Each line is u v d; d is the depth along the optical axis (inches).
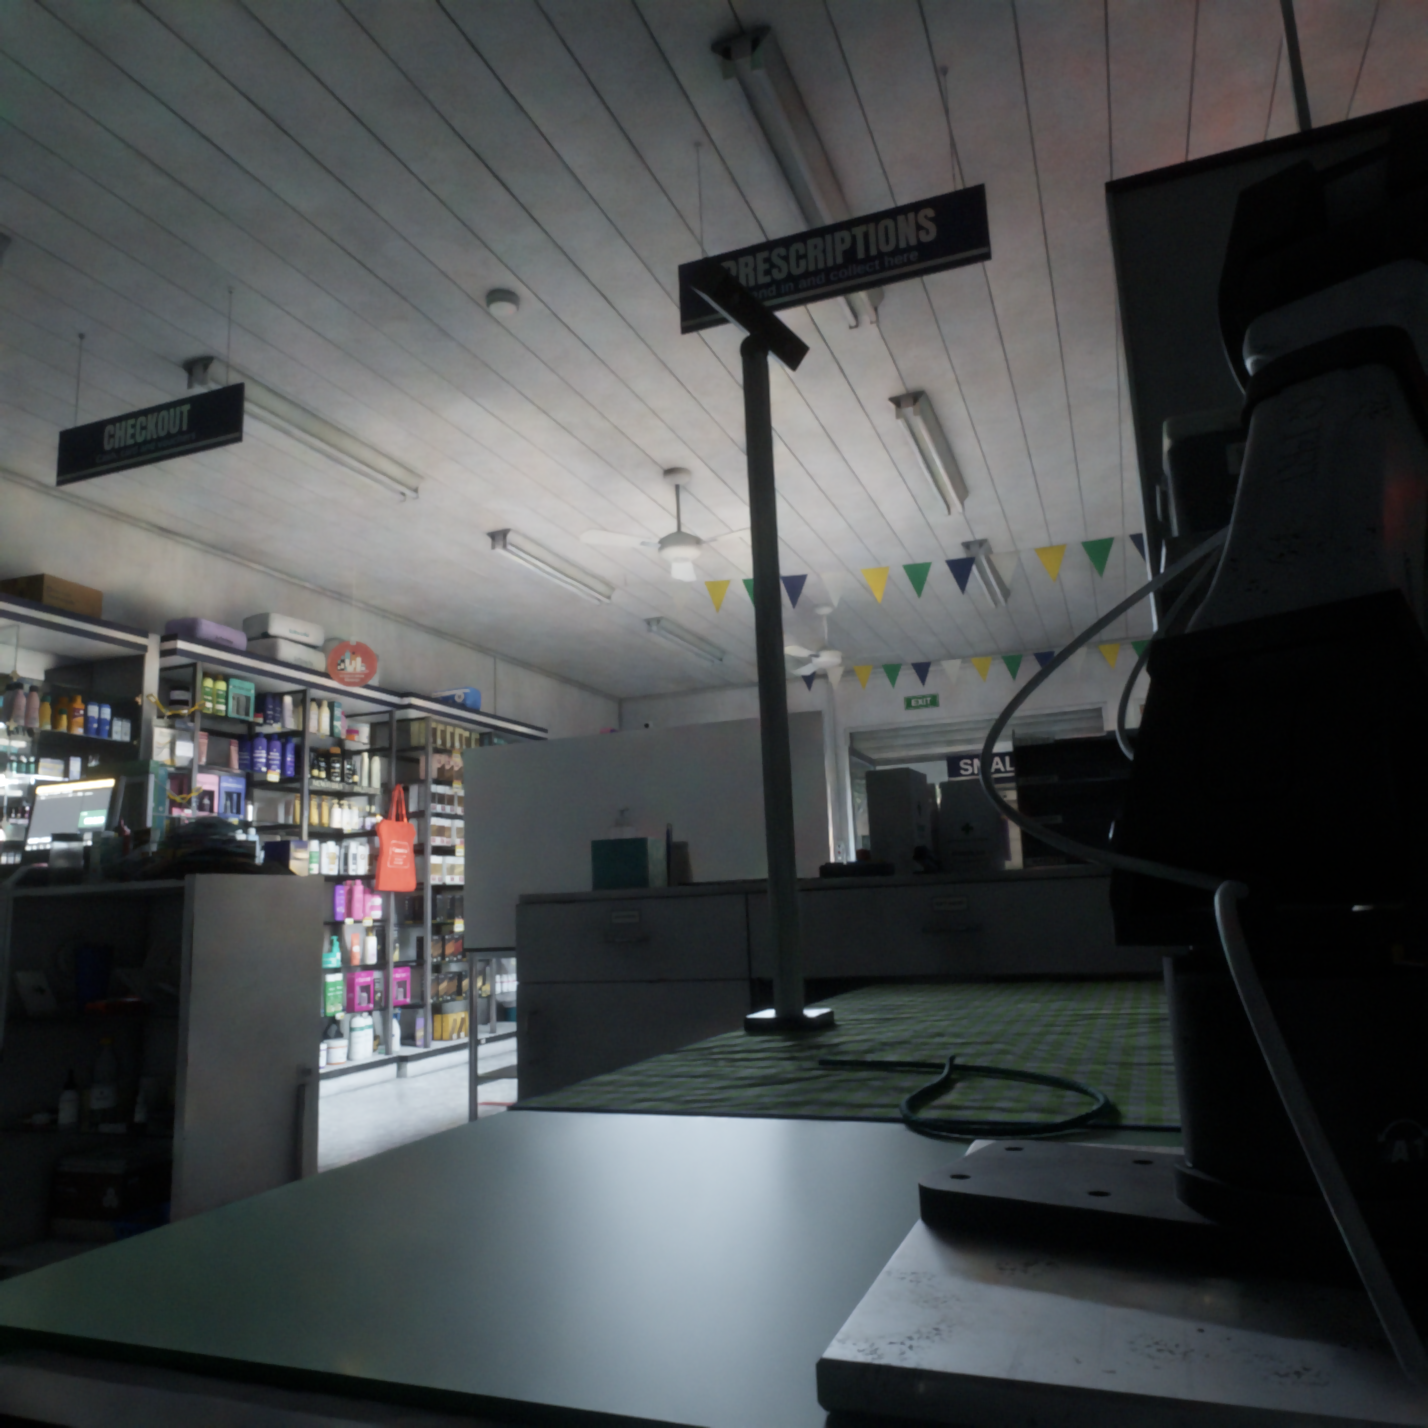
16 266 130.32
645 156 115.97
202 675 205.90
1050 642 348.03
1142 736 12.50
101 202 119.57
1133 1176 12.04
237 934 107.20
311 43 99.24
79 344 148.11
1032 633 335.02
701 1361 9.55
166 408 137.30
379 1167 17.65
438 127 110.43
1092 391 174.82
